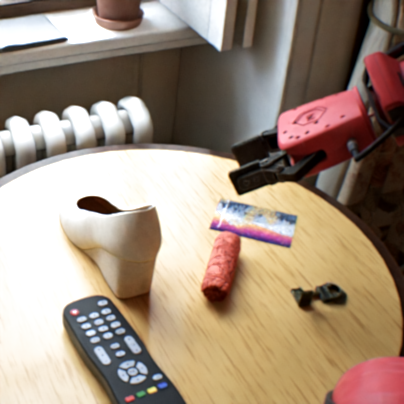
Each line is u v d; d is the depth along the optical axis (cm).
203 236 95.9
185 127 182.8
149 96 181.7
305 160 74.9
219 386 74.2
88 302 82.5
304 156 75.8
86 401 73.4
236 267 90.4
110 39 149.6
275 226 97.0
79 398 73.8
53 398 73.9
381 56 69.4
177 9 154.9
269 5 136.7
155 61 176.7
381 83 68.3
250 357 77.4
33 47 145.7
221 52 158.4
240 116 155.3
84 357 76.7
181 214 100.2
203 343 79.7
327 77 139.2
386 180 141.6
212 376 75.4
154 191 105.1
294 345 78.5
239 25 141.1
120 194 104.7
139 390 71.2
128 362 74.4
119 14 150.7
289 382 73.9
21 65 148.8
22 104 172.9
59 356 78.9
